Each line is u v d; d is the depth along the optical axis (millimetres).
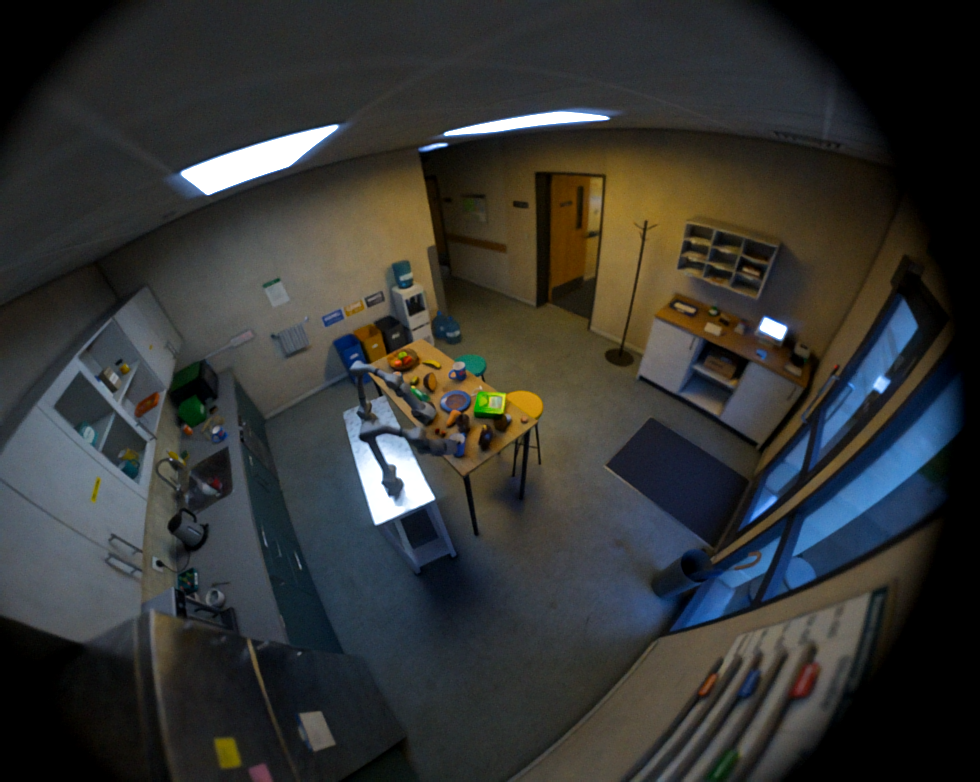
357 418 2036
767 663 487
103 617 586
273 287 3030
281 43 234
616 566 1892
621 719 927
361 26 246
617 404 3026
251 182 1911
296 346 3459
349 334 3842
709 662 771
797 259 1614
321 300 3437
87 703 337
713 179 1884
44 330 1081
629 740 729
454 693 1478
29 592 393
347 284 3521
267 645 872
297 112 565
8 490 466
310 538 2450
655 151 2154
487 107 1035
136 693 387
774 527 1110
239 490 1826
